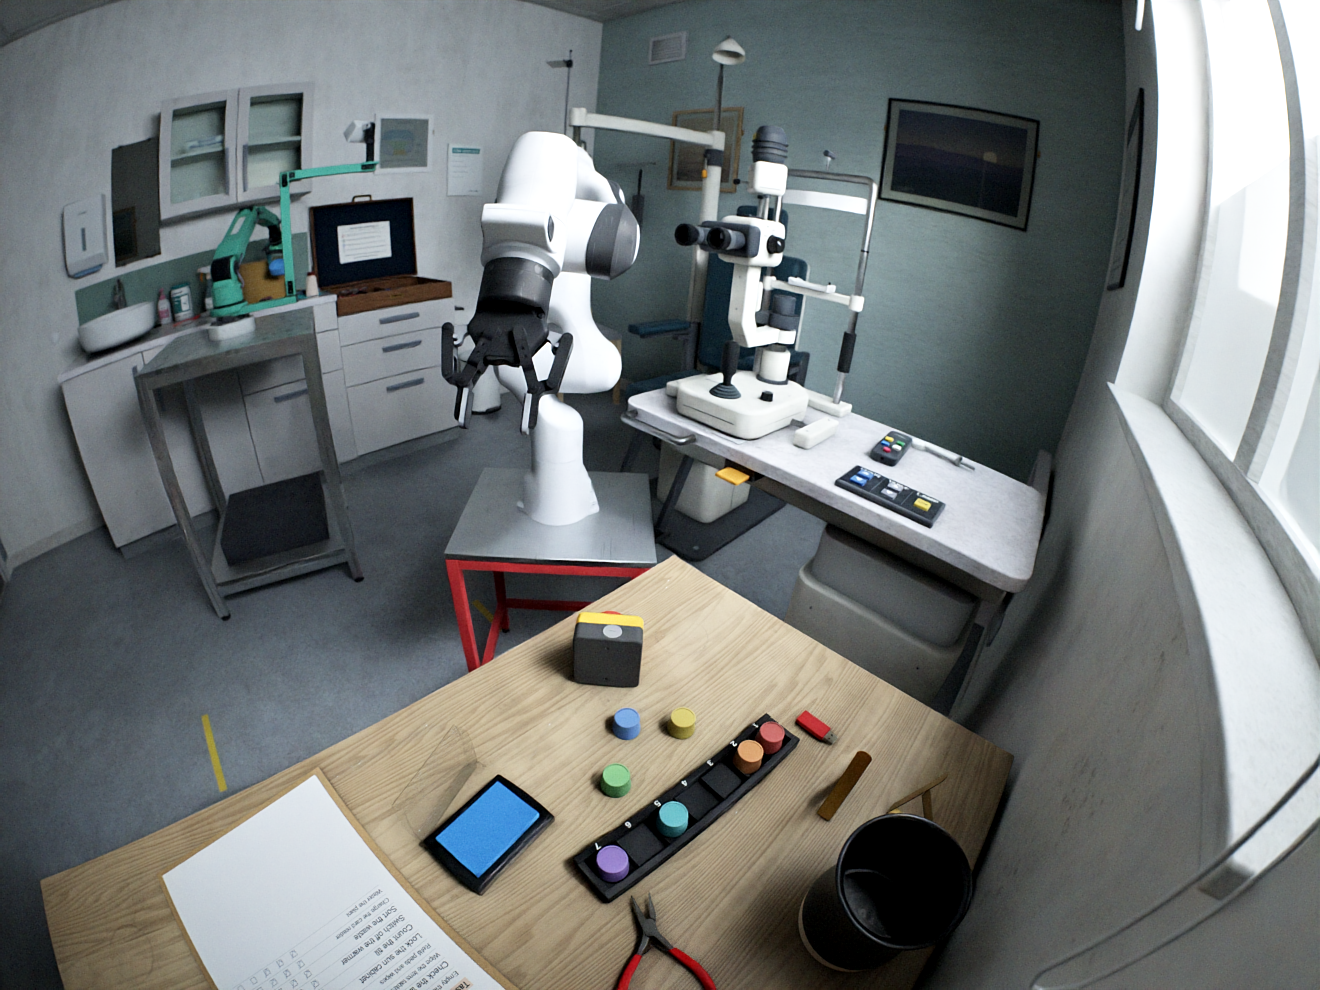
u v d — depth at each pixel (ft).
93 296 4.375
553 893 1.117
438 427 8.589
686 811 1.294
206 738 3.329
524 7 7.279
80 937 0.419
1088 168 4.274
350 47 5.634
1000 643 3.787
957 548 2.243
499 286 1.514
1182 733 0.540
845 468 2.913
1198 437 1.641
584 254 1.891
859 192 6.842
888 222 6.724
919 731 1.630
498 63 7.675
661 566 2.429
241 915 0.802
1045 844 0.862
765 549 6.840
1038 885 0.746
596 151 10.180
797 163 7.337
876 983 0.869
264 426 6.187
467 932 0.978
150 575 4.940
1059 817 0.886
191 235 5.347
